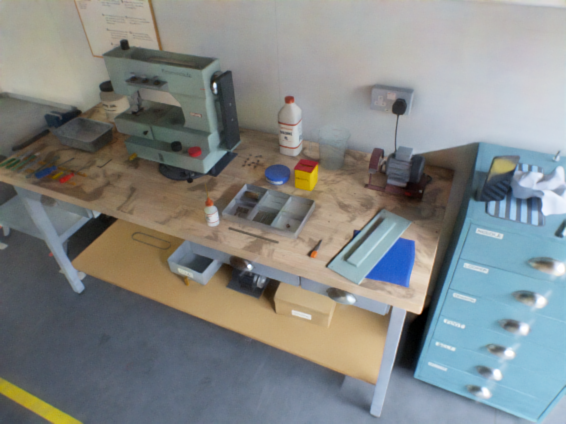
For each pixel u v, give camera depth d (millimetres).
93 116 2094
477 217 1215
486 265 1295
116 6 1812
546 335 1366
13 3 2074
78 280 2273
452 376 1710
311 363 1961
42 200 1731
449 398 1812
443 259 1934
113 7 1822
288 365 1958
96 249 2311
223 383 1904
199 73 1358
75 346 2081
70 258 2544
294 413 1790
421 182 1537
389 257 1296
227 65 1773
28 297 2328
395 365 1937
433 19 1340
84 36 2012
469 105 1458
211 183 1627
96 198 1584
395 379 1886
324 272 1262
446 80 1439
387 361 1463
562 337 1343
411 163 1472
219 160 1666
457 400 1804
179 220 1469
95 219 2812
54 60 2205
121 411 1826
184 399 1856
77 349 2068
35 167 1763
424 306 2172
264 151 1785
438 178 1593
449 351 1620
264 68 1708
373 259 1287
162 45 1851
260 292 2032
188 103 1451
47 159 1807
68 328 2163
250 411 1804
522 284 1280
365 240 1334
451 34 1345
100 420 1801
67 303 2286
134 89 1568
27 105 2402
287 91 1729
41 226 1976
